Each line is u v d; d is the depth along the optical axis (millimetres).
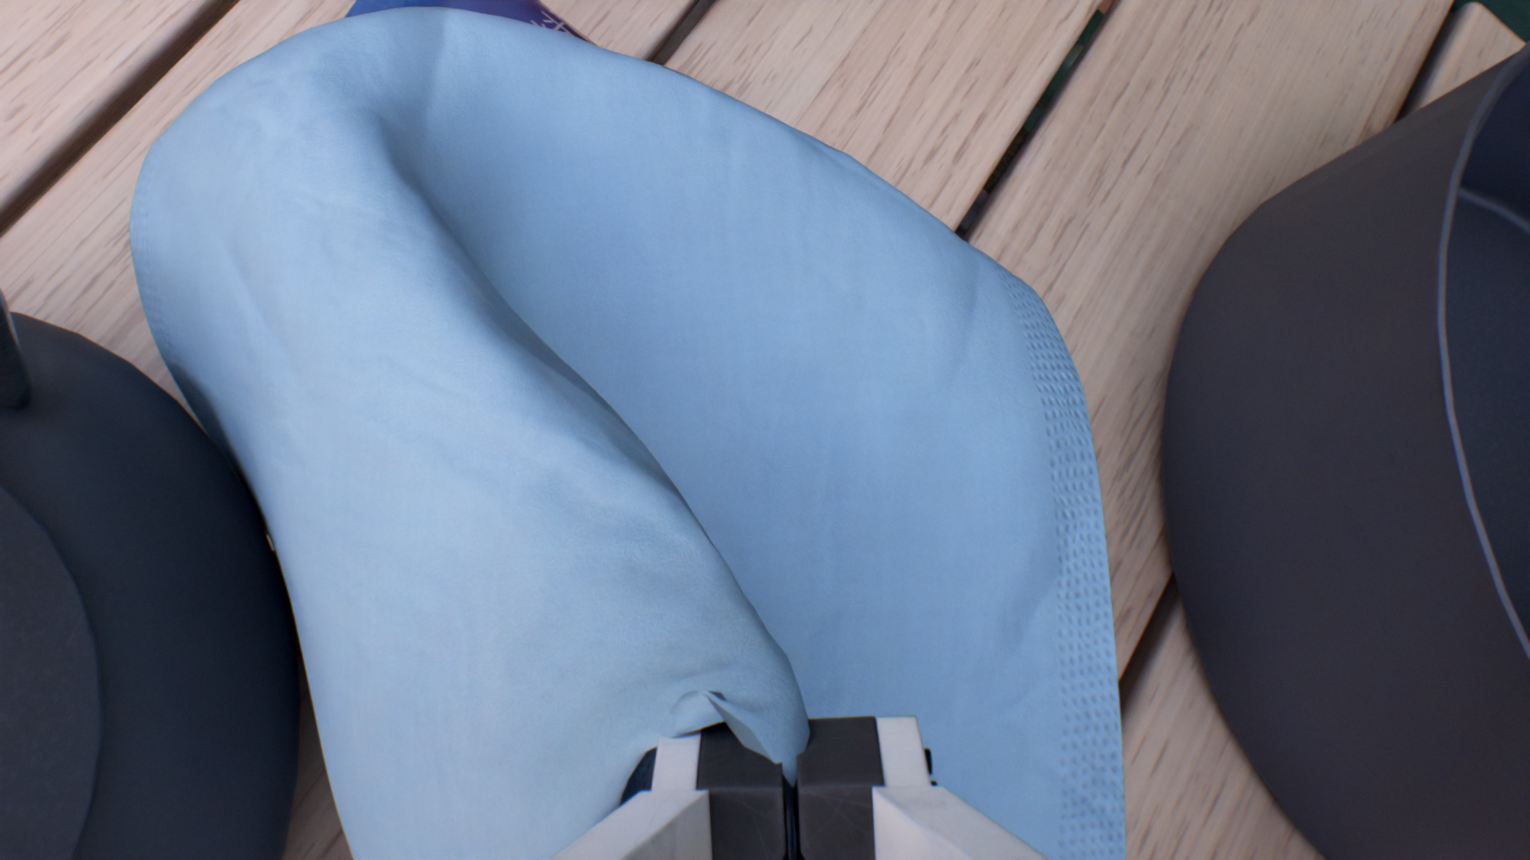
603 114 289
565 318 289
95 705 226
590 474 201
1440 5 457
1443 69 449
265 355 247
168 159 286
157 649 243
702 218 290
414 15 280
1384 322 301
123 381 274
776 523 290
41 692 221
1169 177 411
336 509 227
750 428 290
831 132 391
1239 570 338
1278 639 328
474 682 195
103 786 228
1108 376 384
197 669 249
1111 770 298
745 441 290
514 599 196
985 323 303
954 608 292
